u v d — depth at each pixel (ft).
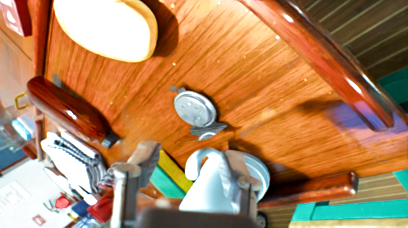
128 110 1.205
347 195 0.661
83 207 3.161
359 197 3.630
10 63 1.826
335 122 0.653
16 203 5.411
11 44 1.580
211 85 0.820
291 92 0.676
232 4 0.609
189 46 0.769
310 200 0.759
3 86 2.392
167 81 0.924
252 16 0.602
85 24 0.701
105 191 2.514
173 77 0.894
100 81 1.188
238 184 0.350
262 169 0.881
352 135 0.646
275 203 0.870
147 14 0.683
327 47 0.491
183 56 0.808
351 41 2.446
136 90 1.067
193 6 0.672
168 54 0.838
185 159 1.196
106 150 1.713
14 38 1.490
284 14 0.475
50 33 1.192
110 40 0.711
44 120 2.222
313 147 0.745
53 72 1.440
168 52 0.832
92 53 1.082
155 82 0.965
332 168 0.751
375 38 2.295
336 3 2.301
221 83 0.792
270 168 0.910
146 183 0.372
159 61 0.882
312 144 0.741
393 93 2.098
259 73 0.695
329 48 0.496
